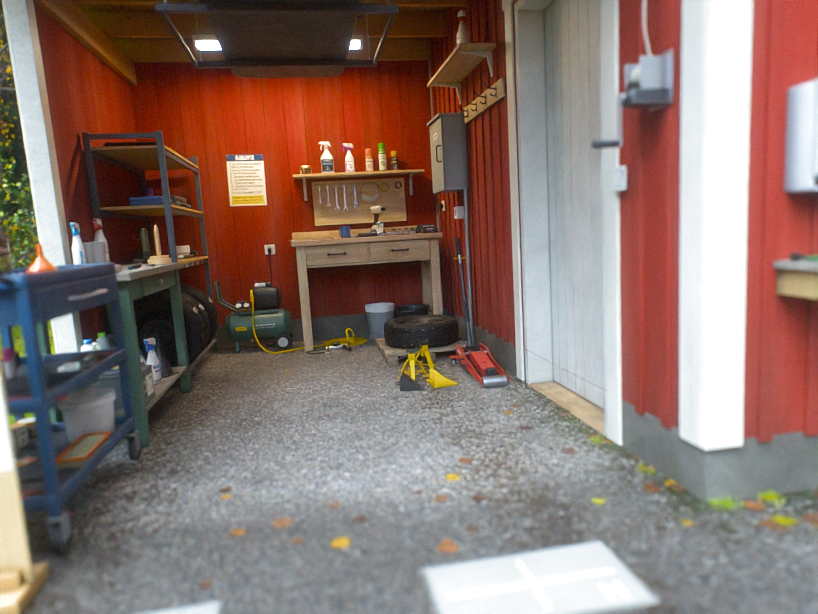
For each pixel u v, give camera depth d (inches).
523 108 122.71
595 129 103.94
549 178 124.90
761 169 68.15
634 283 83.37
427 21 172.36
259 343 183.36
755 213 68.74
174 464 96.11
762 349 70.58
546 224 126.76
